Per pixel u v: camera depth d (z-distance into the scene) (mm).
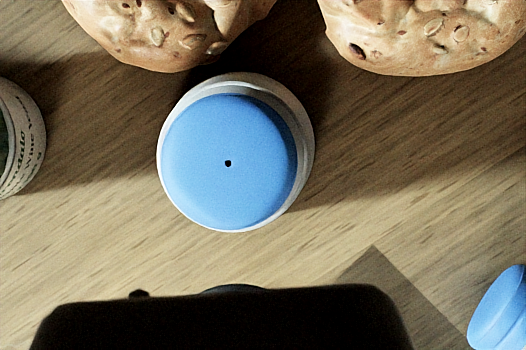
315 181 322
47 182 325
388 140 319
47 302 331
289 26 313
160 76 317
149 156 322
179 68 300
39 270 330
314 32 314
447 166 319
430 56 290
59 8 315
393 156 319
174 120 215
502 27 282
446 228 323
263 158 212
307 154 239
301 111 280
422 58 290
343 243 325
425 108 317
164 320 64
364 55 296
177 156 213
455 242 324
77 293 331
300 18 313
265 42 315
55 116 321
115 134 321
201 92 237
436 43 287
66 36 316
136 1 285
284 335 61
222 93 213
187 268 328
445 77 315
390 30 289
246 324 63
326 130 319
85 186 324
